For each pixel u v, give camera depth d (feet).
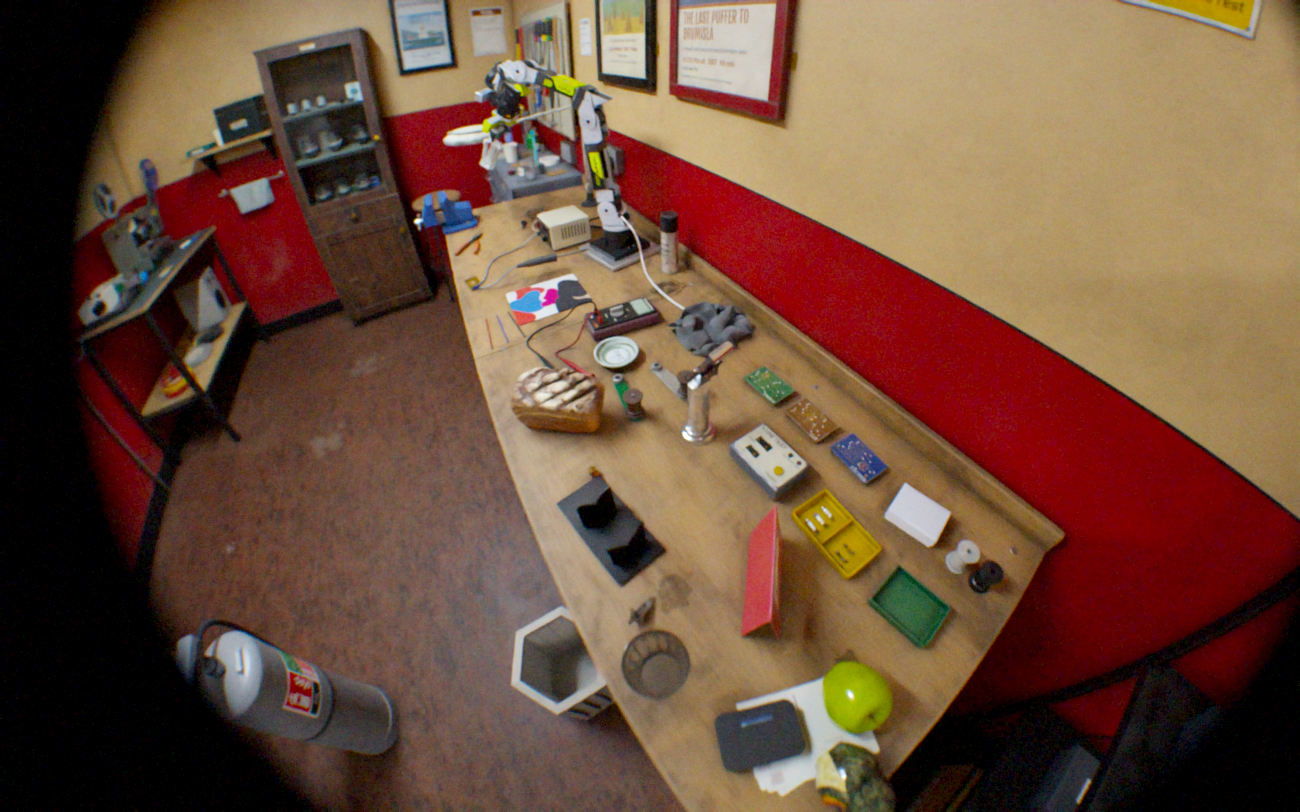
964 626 1.471
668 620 1.526
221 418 4.151
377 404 5.644
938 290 2.002
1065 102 1.244
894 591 1.631
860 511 1.998
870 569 1.735
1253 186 0.783
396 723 2.344
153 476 3.070
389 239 6.884
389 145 6.789
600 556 1.724
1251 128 0.736
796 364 2.936
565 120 5.672
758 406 2.592
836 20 1.927
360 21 5.368
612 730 2.779
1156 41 0.898
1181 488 1.162
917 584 1.634
